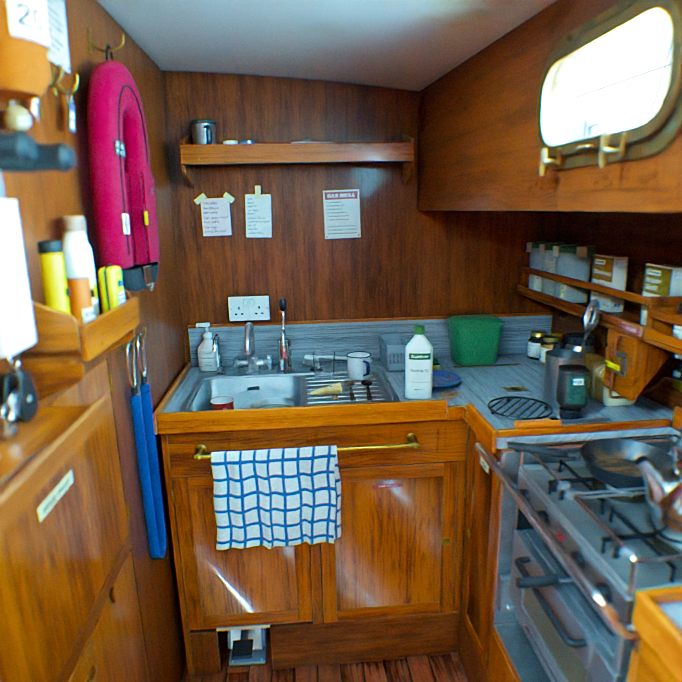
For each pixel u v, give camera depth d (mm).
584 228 1910
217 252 1971
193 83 1835
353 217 1987
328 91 1881
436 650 1824
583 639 1008
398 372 1945
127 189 1275
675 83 705
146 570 1424
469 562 1676
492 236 2052
